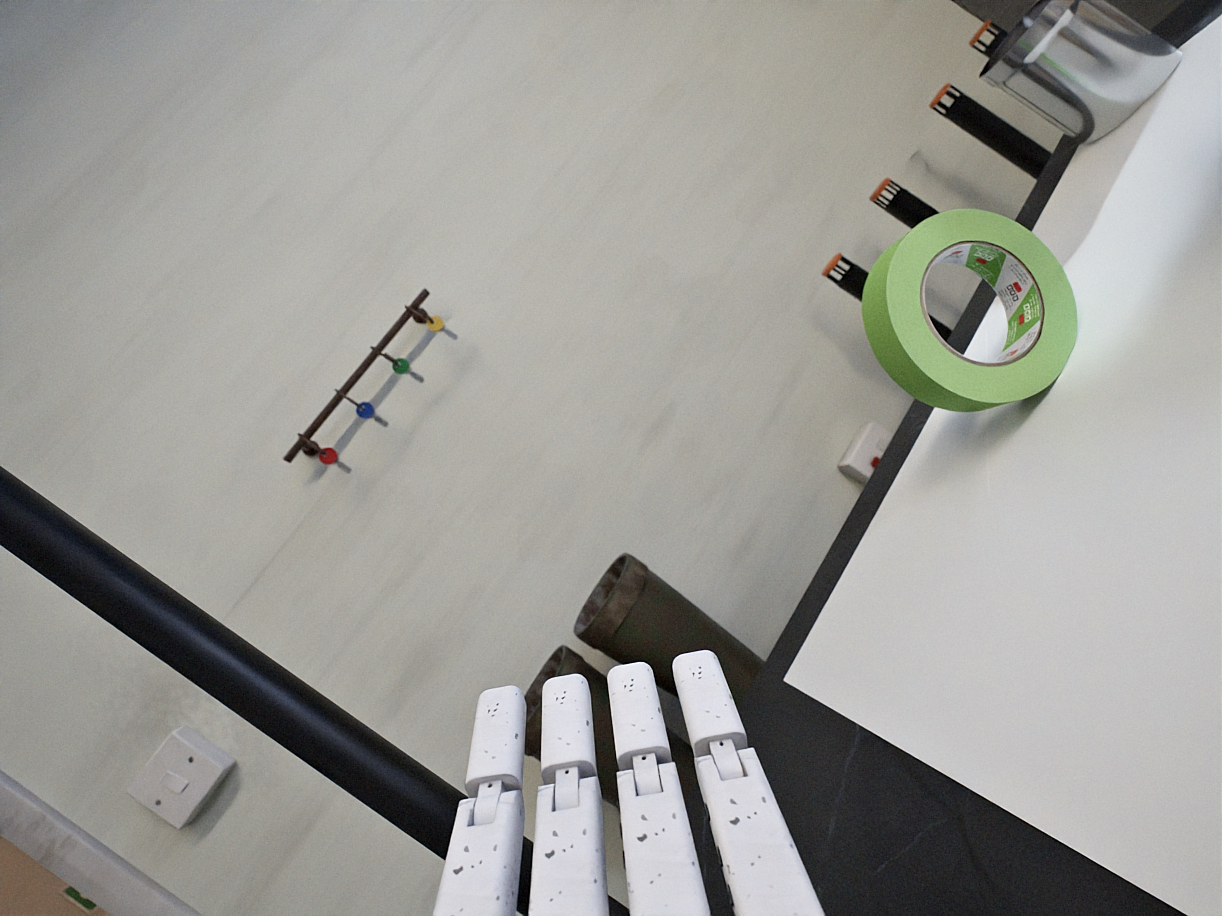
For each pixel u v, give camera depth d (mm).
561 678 157
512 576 773
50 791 671
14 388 746
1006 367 309
